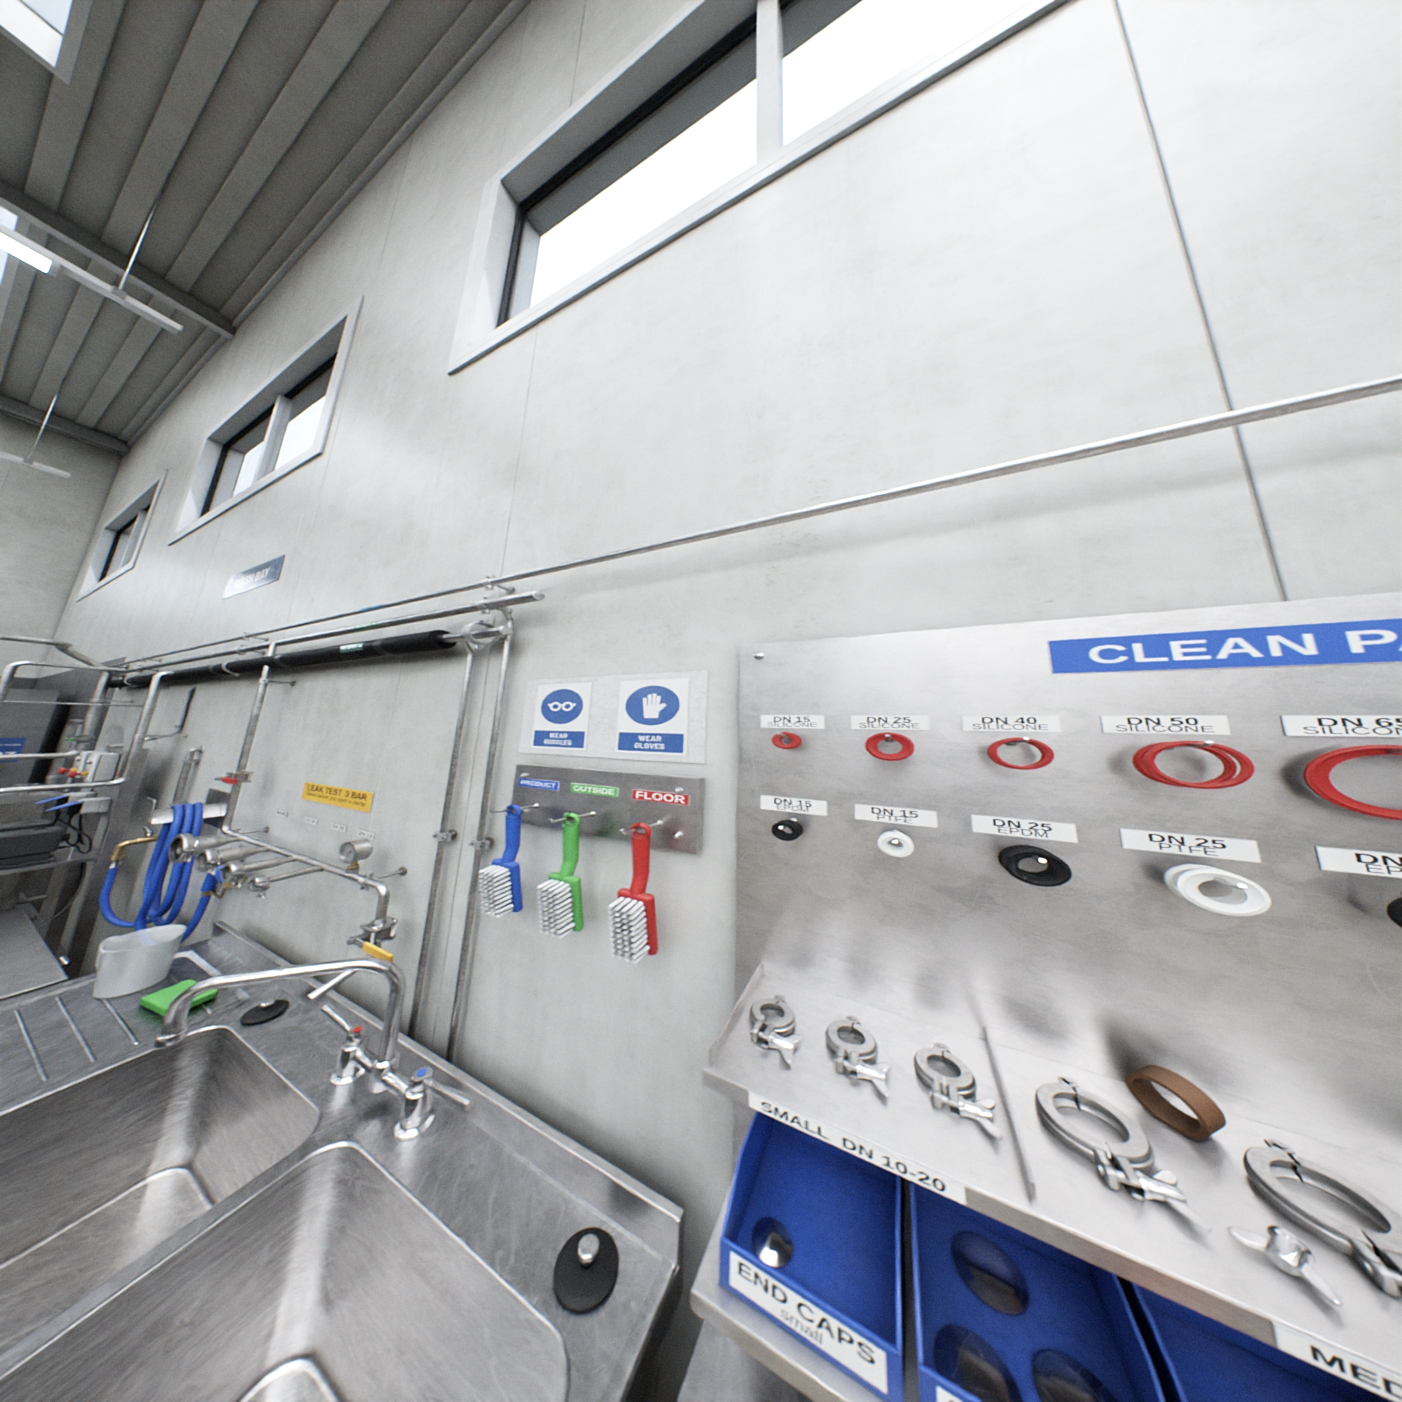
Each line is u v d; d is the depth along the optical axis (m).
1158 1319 0.311
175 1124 0.725
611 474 0.850
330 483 1.554
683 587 0.708
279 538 1.686
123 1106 0.684
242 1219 0.488
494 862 0.669
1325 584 0.378
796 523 0.635
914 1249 0.311
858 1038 0.401
